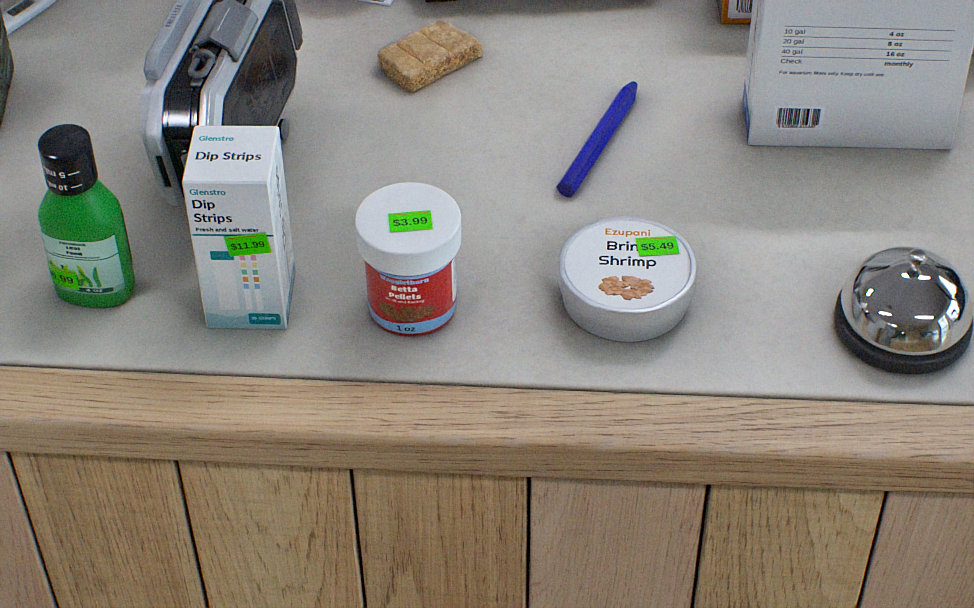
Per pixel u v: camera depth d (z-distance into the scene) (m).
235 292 1.082
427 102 1.254
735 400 1.062
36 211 1.181
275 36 1.175
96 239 1.076
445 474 1.109
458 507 1.132
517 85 1.266
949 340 1.063
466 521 1.141
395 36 1.307
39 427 1.060
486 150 1.219
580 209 1.177
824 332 1.100
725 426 1.048
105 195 1.073
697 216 1.172
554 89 1.263
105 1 1.342
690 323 1.106
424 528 1.149
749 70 1.212
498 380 1.075
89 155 1.046
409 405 1.061
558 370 1.080
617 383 1.073
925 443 1.037
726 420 1.051
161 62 1.101
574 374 1.078
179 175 1.116
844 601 1.176
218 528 1.163
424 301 1.078
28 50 1.302
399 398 1.065
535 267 1.141
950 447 1.035
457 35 1.279
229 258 1.062
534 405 1.061
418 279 1.063
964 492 1.051
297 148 1.222
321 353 1.091
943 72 1.169
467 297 1.123
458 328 1.105
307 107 1.252
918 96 1.184
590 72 1.276
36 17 1.330
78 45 1.305
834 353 1.088
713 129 1.232
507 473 1.062
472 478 1.110
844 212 1.174
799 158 1.211
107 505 1.155
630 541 1.145
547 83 1.268
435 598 1.204
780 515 1.115
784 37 1.153
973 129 1.232
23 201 1.188
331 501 1.134
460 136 1.229
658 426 1.049
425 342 1.097
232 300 1.087
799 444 1.038
